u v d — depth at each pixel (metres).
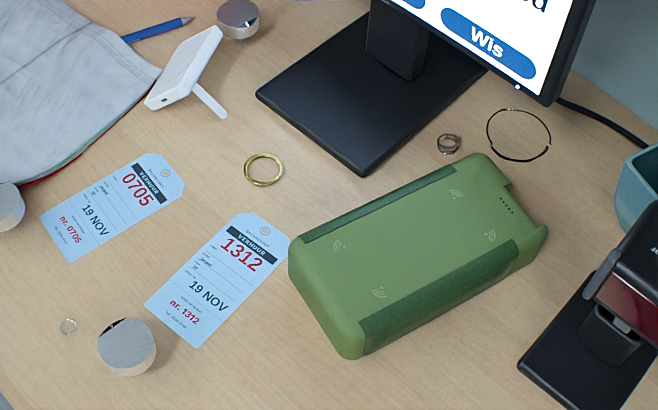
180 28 0.788
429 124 0.725
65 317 0.602
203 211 0.663
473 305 0.620
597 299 0.461
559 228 0.664
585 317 0.600
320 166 0.693
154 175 0.682
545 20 0.527
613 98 0.756
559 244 0.655
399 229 0.599
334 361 0.590
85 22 0.784
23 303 0.607
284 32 0.788
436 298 0.571
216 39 0.721
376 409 0.569
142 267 0.630
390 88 0.730
